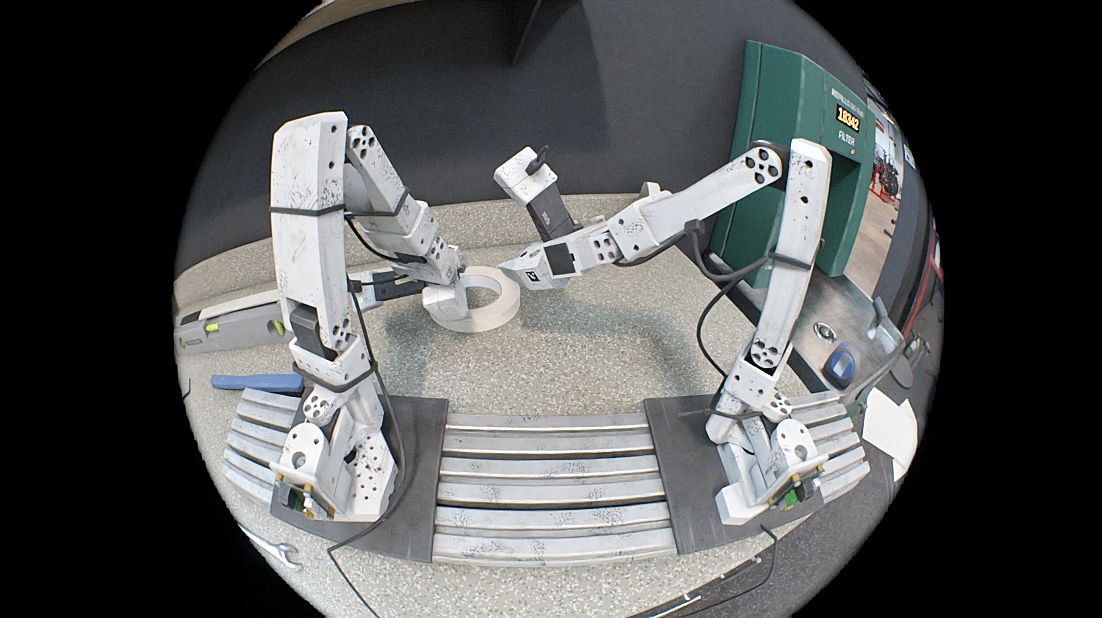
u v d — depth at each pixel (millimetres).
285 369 391
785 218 177
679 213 228
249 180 430
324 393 231
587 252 292
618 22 478
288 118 406
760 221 651
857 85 623
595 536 247
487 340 470
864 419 1409
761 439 247
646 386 425
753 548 259
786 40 530
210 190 384
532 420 332
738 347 485
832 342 641
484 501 266
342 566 219
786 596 748
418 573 235
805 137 511
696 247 213
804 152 153
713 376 441
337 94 423
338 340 213
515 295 515
